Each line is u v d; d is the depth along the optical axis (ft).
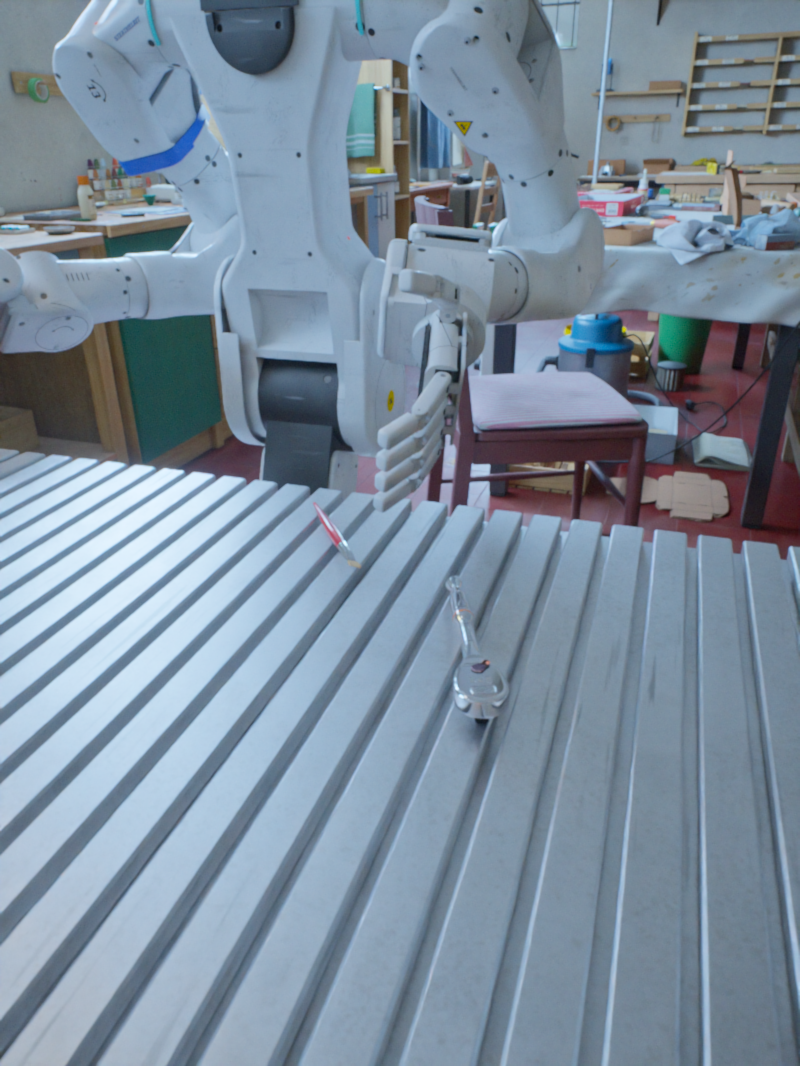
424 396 1.808
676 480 8.538
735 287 6.521
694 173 15.443
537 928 1.021
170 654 1.578
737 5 18.330
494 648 1.581
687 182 14.837
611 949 1.036
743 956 0.984
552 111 2.841
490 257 2.278
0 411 7.868
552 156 2.982
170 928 1.049
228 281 3.292
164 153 3.293
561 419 5.604
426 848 1.137
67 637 1.638
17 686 1.492
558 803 1.211
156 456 8.446
